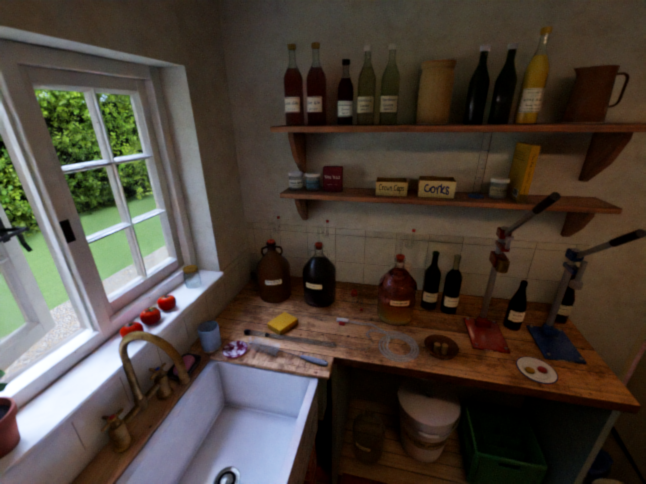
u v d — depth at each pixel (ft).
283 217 5.189
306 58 4.148
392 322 4.433
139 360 3.248
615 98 3.573
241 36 4.224
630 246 4.154
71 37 2.355
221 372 4.006
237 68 4.403
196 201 4.308
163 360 3.609
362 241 5.003
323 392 3.932
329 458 5.578
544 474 4.439
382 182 4.124
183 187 4.265
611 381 3.506
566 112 3.426
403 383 5.360
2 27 1.977
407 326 4.455
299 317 4.685
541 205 2.867
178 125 3.914
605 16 3.319
